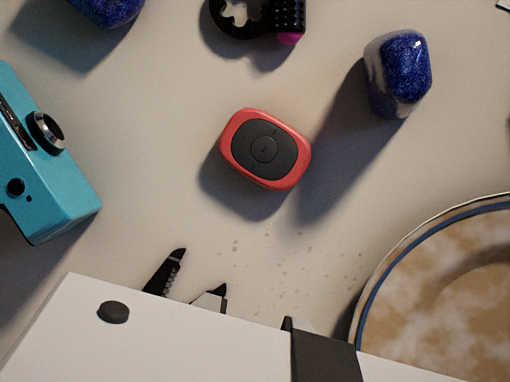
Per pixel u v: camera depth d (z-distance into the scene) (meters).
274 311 0.390
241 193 0.388
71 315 0.125
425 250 0.357
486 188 0.366
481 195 0.367
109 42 0.395
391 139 0.373
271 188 0.369
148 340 0.123
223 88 0.386
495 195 0.347
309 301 0.386
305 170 0.381
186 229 0.395
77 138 0.402
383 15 0.369
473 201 0.351
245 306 0.393
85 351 0.116
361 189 0.377
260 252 0.389
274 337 0.135
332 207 0.380
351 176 0.377
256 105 0.383
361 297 0.362
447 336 0.370
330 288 0.384
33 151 0.352
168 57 0.390
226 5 0.378
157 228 0.398
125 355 0.117
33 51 0.403
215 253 0.393
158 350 0.121
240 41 0.382
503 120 0.362
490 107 0.363
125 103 0.396
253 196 0.387
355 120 0.375
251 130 0.368
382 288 0.362
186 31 0.387
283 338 0.135
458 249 0.356
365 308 0.362
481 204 0.350
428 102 0.368
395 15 0.368
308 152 0.364
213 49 0.385
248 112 0.368
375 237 0.378
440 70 0.366
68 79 0.401
